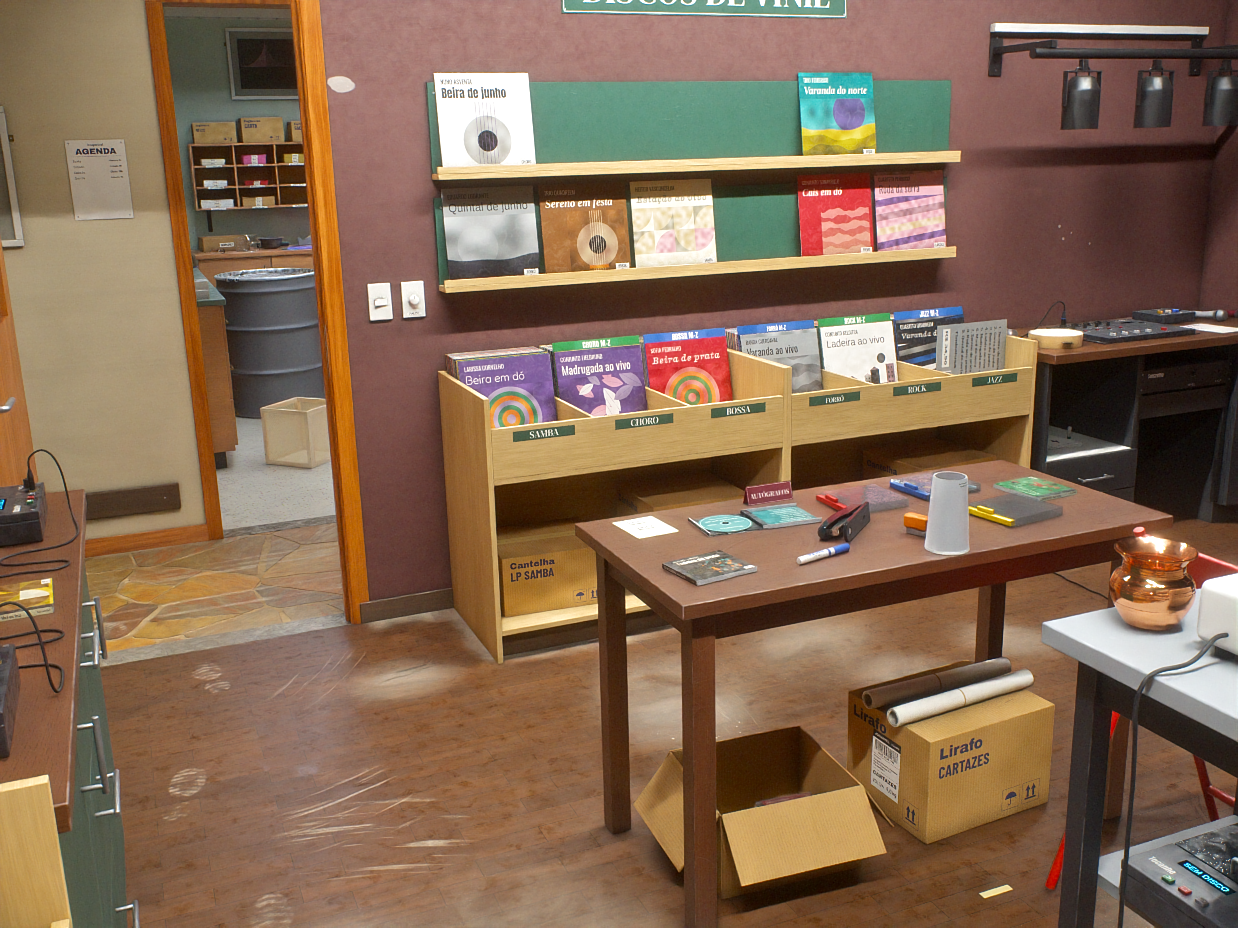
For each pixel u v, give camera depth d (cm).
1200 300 531.1
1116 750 277.9
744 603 223.9
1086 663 156.9
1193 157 511.6
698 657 226.9
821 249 444.8
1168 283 522.1
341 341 388.0
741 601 223.6
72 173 455.8
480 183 394.8
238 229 919.4
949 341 434.5
